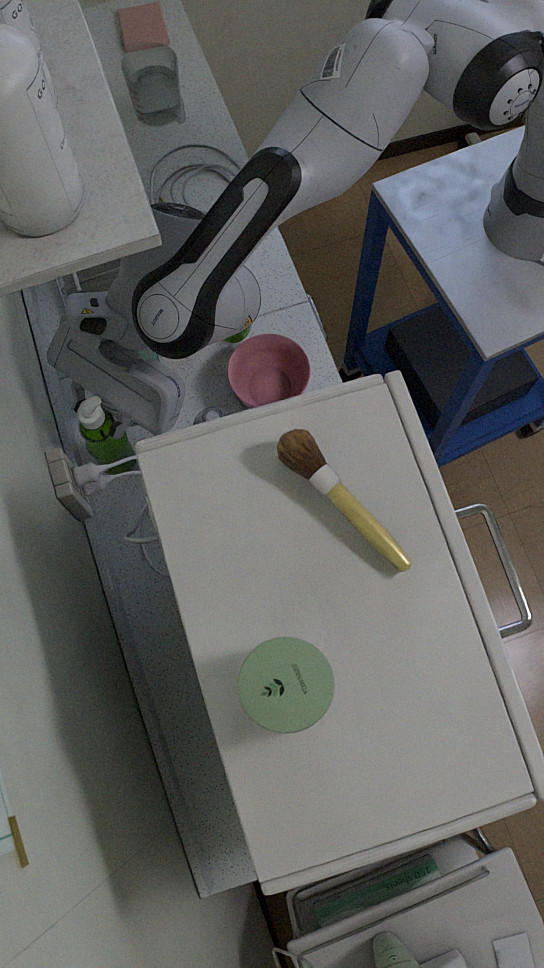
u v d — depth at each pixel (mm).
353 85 753
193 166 1419
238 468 634
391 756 571
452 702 582
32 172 666
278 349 1275
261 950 1463
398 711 580
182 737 1140
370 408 647
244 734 577
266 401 1281
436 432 1663
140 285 860
